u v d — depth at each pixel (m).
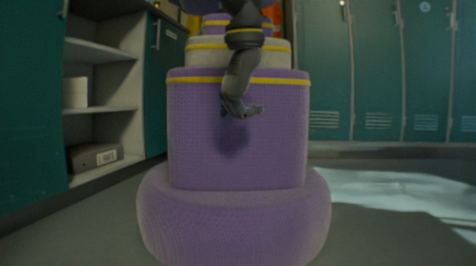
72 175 0.758
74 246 0.472
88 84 0.849
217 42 0.516
